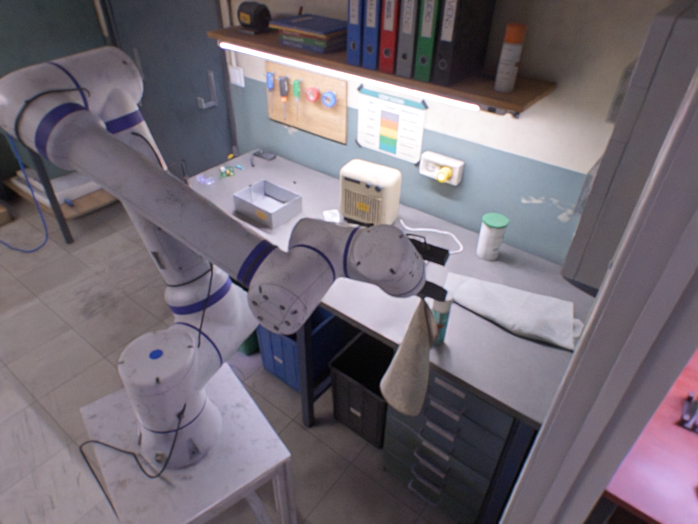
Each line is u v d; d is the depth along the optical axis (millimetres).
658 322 656
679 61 726
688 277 605
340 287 1585
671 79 742
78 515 1813
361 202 1804
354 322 1475
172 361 1026
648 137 797
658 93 761
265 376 2343
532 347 1384
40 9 2580
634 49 1277
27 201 3638
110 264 3035
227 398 1289
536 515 1012
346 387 1950
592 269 965
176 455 1114
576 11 1318
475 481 1579
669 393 1348
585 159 1483
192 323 1123
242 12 1853
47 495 1871
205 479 1110
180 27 2454
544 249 1713
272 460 1149
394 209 1819
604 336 730
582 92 1402
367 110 1913
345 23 1702
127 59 958
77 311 2691
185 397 1051
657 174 589
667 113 766
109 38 2843
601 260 945
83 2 2728
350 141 2047
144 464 1138
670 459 1189
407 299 1542
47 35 2650
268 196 2055
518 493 1044
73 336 2539
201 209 783
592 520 1243
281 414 2172
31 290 2828
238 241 771
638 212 627
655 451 1205
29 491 1883
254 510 1697
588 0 1290
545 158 1559
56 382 2300
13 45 2546
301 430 2109
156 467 1132
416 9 1334
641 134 801
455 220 1897
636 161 825
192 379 1054
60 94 825
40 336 2537
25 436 2072
